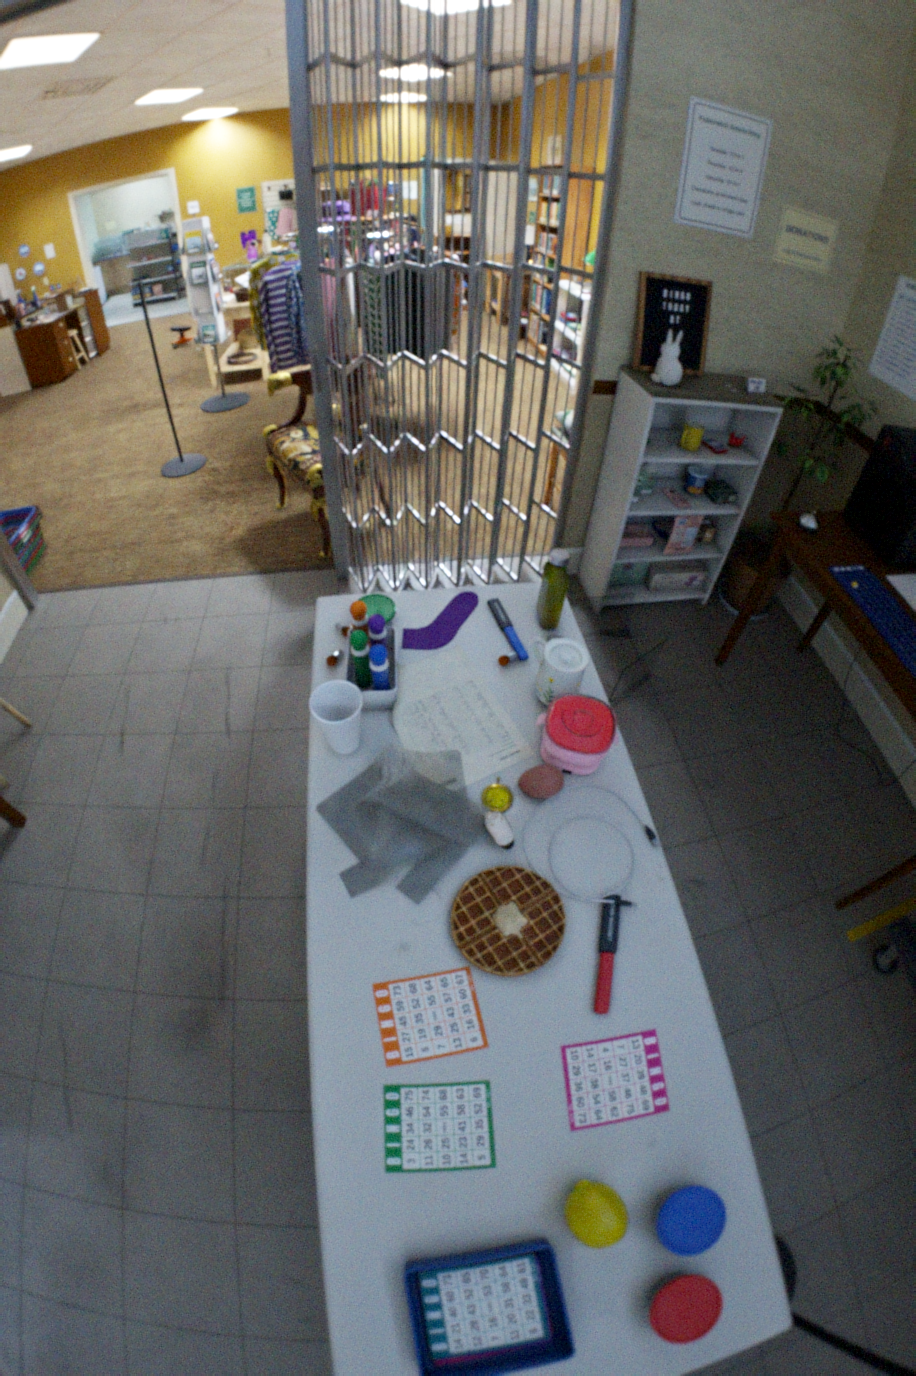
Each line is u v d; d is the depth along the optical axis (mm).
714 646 2115
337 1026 596
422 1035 590
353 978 649
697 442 1775
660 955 659
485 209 1417
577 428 1989
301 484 2351
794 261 1488
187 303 7752
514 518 2788
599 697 1032
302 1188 791
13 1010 1003
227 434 3596
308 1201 768
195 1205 722
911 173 1105
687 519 1973
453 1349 259
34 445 3713
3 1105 796
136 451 3469
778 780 1626
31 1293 435
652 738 1790
